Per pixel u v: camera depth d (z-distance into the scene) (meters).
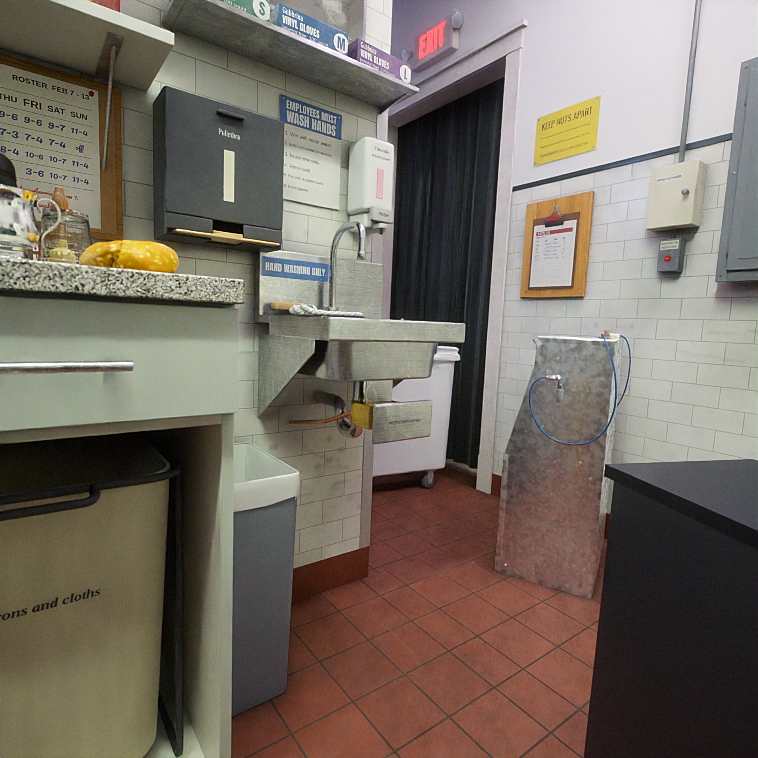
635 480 0.751
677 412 1.743
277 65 1.204
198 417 0.650
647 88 1.790
